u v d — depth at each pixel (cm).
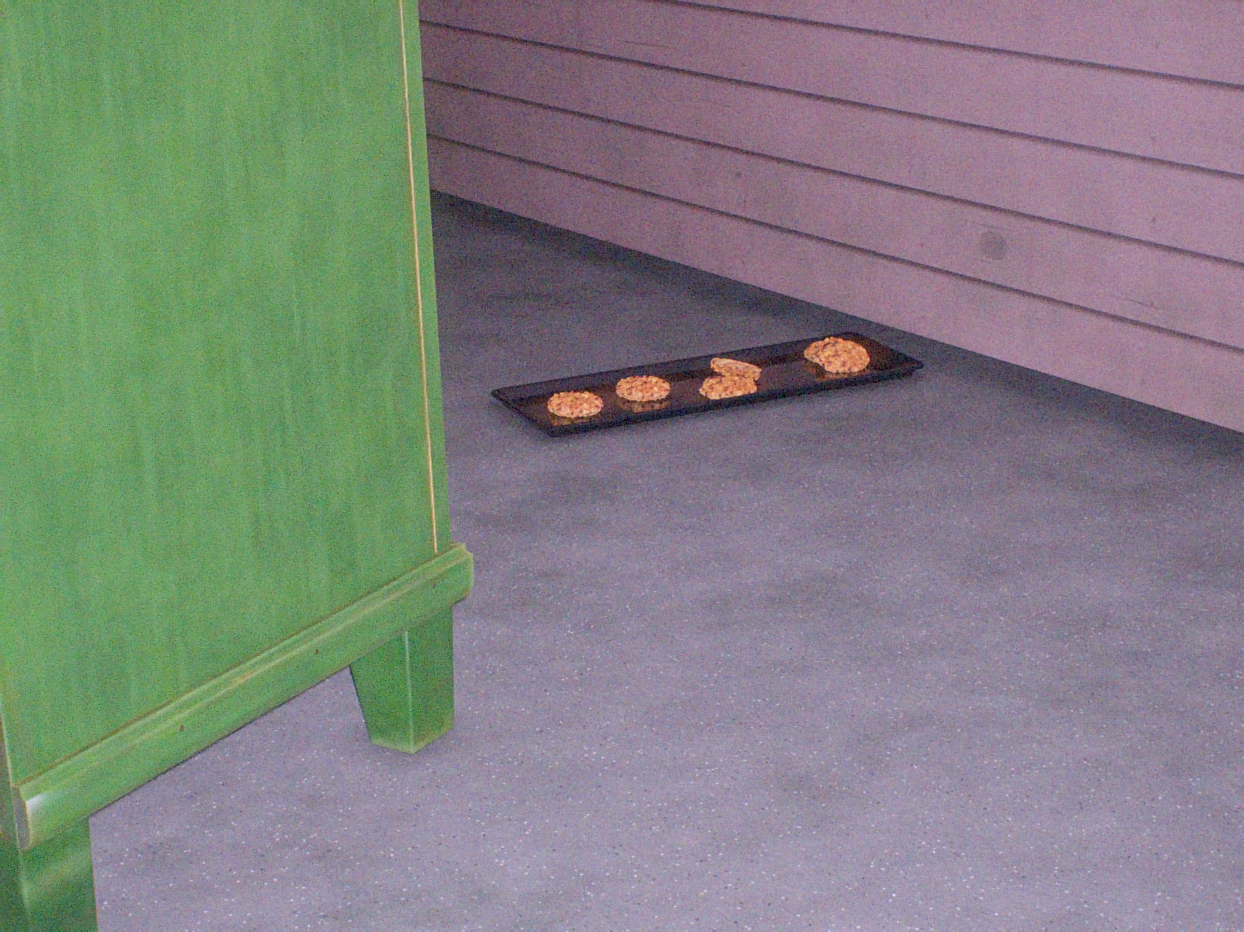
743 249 350.2
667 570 250.6
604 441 293.9
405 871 189.0
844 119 324.3
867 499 269.9
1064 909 179.5
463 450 292.4
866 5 315.4
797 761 205.6
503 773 205.3
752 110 341.2
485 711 217.9
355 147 189.4
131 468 172.0
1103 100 283.0
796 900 182.3
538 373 323.8
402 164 195.1
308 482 190.2
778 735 210.7
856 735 210.2
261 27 177.5
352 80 187.9
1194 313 278.0
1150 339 284.8
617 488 276.6
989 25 296.6
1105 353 291.7
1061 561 249.1
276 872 189.6
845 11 319.3
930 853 188.8
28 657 165.6
